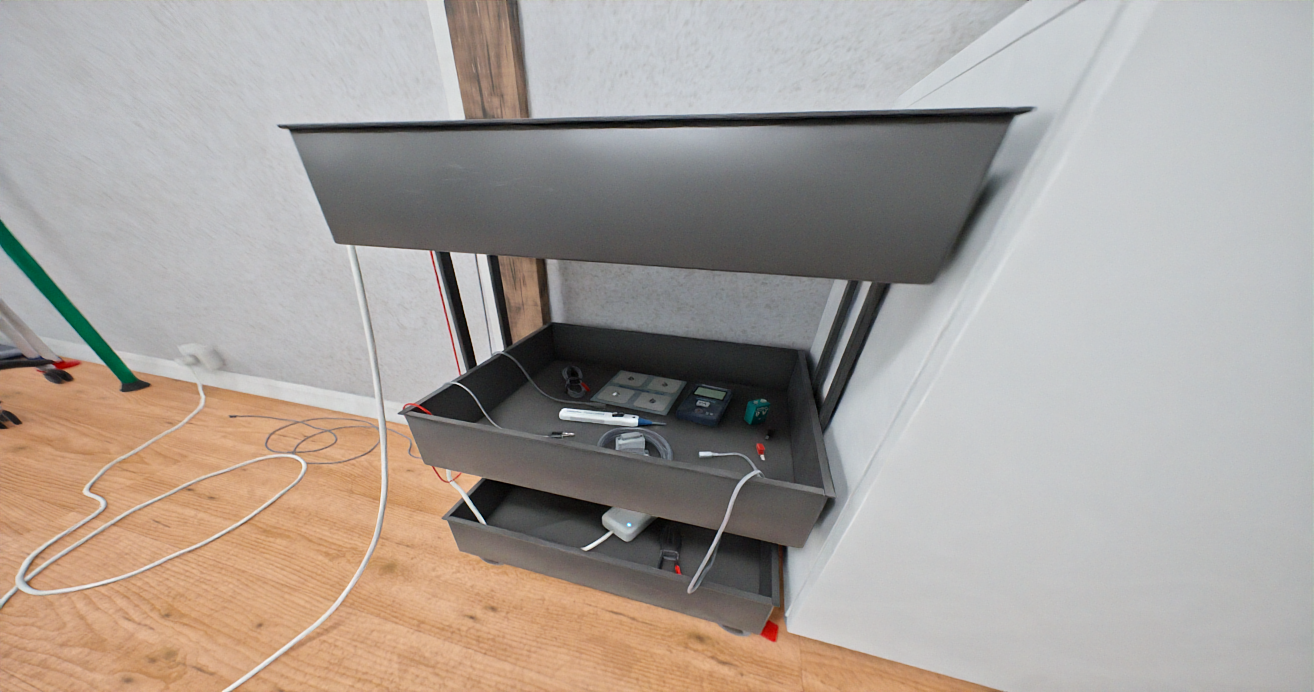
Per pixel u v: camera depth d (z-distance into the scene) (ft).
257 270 2.974
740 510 1.220
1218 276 0.585
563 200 0.836
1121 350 0.670
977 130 0.602
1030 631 1.103
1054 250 0.621
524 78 1.764
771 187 0.718
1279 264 0.560
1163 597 0.921
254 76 2.128
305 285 2.922
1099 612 0.998
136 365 4.237
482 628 1.847
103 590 1.979
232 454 2.981
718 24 1.503
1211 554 0.829
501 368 1.976
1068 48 0.589
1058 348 0.695
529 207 0.865
